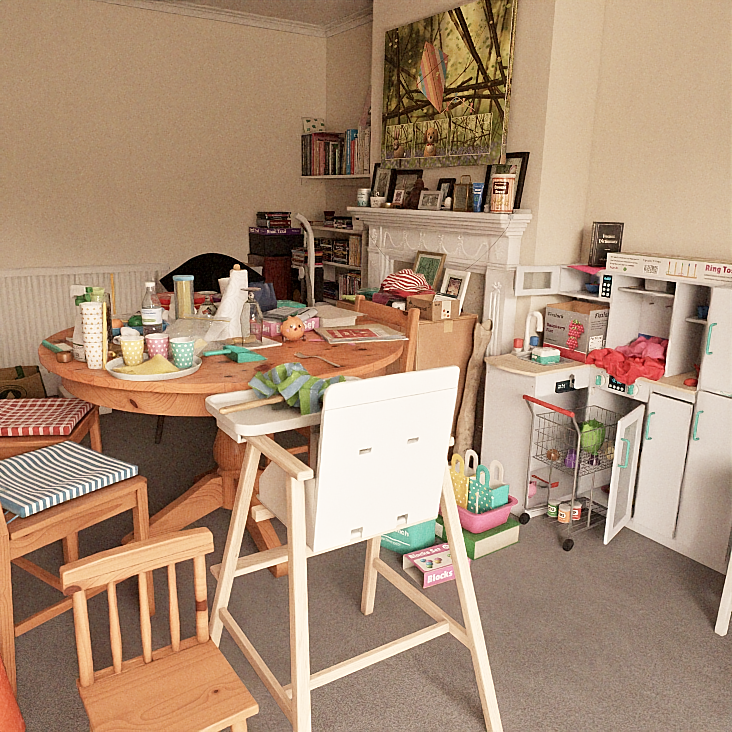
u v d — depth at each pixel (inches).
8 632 65.15
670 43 101.43
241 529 63.29
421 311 116.19
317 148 179.03
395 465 55.48
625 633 78.81
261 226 178.86
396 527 59.98
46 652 73.67
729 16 93.73
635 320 109.63
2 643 64.82
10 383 147.02
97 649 74.31
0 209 151.16
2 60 145.26
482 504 98.22
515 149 114.79
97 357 75.71
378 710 66.30
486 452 111.82
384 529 57.55
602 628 79.65
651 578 90.39
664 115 103.60
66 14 149.82
